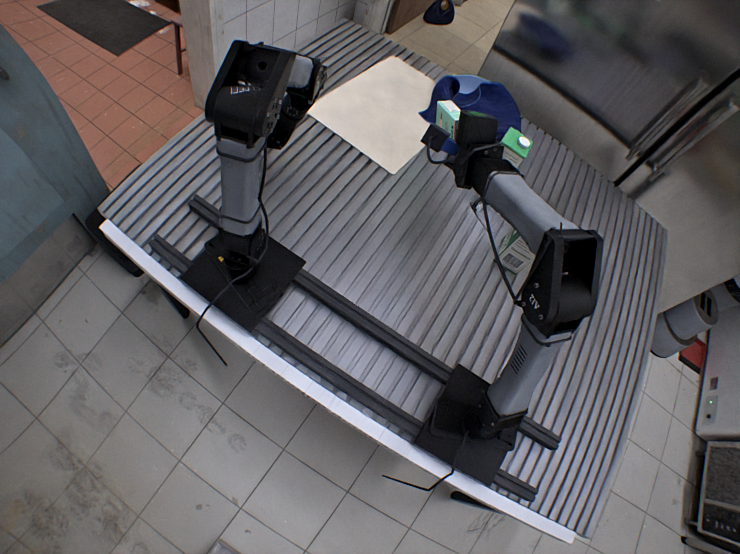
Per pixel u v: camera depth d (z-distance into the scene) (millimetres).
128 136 1851
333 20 2265
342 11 2269
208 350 1534
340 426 1528
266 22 1750
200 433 1395
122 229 795
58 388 1304
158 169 874
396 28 2633
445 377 790
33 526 1104
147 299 1553
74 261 1481
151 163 877
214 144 935
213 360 1523
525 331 534
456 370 794
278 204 904
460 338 864
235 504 1314
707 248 1305
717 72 886
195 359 1507
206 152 922
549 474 774
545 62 1215
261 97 458
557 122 1376
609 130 1259
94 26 2154
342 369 784
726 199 1120
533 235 505
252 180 566
